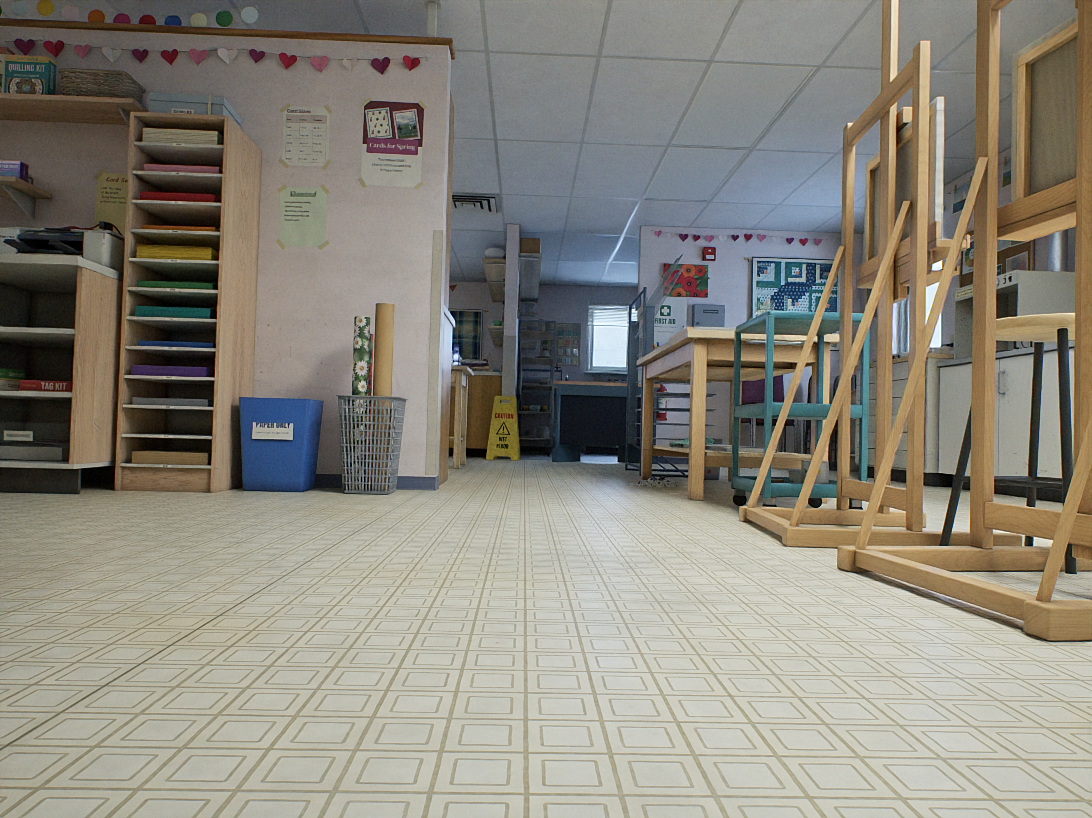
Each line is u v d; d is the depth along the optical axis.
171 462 3.050
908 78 2.087
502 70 4.226
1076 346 1.496
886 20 2.311
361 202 3.486
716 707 0.807
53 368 3.402
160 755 0.655
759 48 3.909
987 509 1.689
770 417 2.716
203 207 3.105
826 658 0.998
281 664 0.910
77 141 3.449
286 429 3.167
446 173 3.580
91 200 3.445
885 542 1.984
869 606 1.314
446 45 3.516
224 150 3.073
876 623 1.194
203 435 3.152
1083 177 1.492
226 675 0.866
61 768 0.626
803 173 5.743
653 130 5.006
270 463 3.173
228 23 3.477
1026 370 3.943
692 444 3.329
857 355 2.036
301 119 3.484
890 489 2.134
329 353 3.464
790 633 1.119
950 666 0.977
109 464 3.038
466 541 1.937
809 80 4.241
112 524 2.068
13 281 3.160
